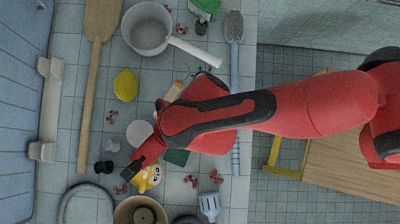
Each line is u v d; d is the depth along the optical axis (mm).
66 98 1163
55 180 1129
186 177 1151
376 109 600
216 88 818
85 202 1127
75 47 1184
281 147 1814
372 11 1319
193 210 1145
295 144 1820
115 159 1150
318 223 1779
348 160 1167
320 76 638
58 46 1181
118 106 1170
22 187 1018
